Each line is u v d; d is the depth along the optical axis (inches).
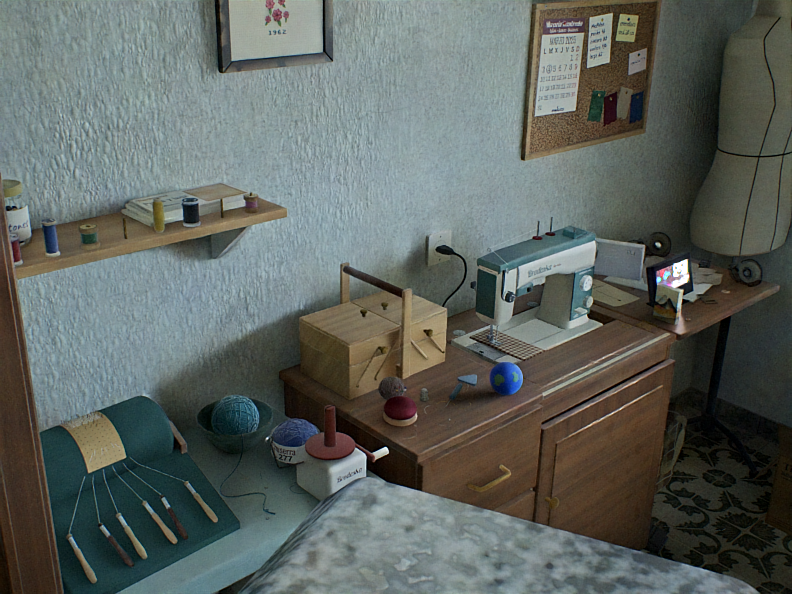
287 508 63.75
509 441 73.57
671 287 90.14
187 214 61.23
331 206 77.64
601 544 44.97
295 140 73.00
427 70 80.45
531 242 85.39
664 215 115.66
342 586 41.77
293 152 73.22
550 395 76.44
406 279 86.72
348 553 43.97
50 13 57.20
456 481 70.23
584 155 100.15
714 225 108.49
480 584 42.07
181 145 66.21
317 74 72.52
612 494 88.18
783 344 122.90
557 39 90.48
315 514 49.37
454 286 91.83
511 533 45.65
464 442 69.88
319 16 70.37
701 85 112.31
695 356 133.75
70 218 62.14
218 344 73.90
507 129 90.12
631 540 94.19
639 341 86.72
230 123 68.45
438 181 85.66
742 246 108.57
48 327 63.44
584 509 85.22
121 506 59.49
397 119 79.78
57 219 61.54
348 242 80.22
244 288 73.98
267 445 71.34
